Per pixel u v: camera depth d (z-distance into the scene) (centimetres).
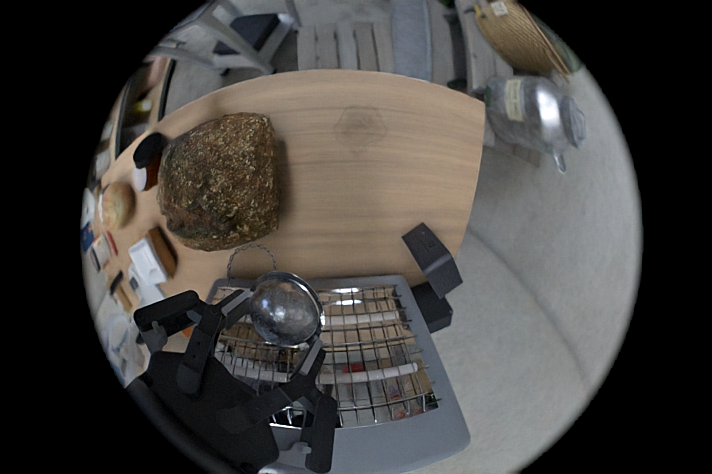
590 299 24.2
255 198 14.8
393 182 22.4
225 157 11.6
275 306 9.9
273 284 11.0
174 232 11.9
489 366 36.5
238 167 12.5
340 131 18.5
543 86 16.0
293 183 20.6
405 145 20.2
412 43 48.2
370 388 12.5
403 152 20.6
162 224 18.4
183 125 12.9
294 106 16.2
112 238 13.2
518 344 40.0
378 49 40.5
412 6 32.9
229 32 16.2
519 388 26.0
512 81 24.9
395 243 26.7
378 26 34.3
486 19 14.7
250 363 13.5
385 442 8.2
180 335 33.4
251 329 17.1
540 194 54.3
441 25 40.3
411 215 24.9
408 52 51.1
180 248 21.2
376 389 13.0
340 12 48.7
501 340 43.4
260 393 11.0
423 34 44.7
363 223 24.5
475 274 73.7
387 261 28.1
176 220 12.6
